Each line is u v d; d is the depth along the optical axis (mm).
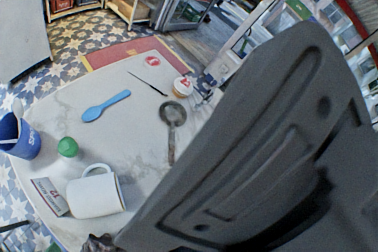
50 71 837
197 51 1971
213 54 2157
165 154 348
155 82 427
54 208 146
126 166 291
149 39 1596
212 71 1636
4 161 390
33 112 209
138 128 342
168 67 483
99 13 1405
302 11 728
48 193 158
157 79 436
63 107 261
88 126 281
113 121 317
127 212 248
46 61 815
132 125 337
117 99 336
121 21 1526
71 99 279
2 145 100
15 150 115
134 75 397
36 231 367
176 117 406
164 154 347
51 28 939
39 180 156
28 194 142
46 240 383
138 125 345
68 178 214
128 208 253
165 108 395
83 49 1093
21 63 542
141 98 381
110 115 319
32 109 209
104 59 1171
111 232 211
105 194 185
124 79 378
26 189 143
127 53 1336
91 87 319
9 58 393
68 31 1060
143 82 406
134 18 1427
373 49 871
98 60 1133
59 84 860
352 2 681
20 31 357
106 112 316
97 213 173
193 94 483
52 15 893
